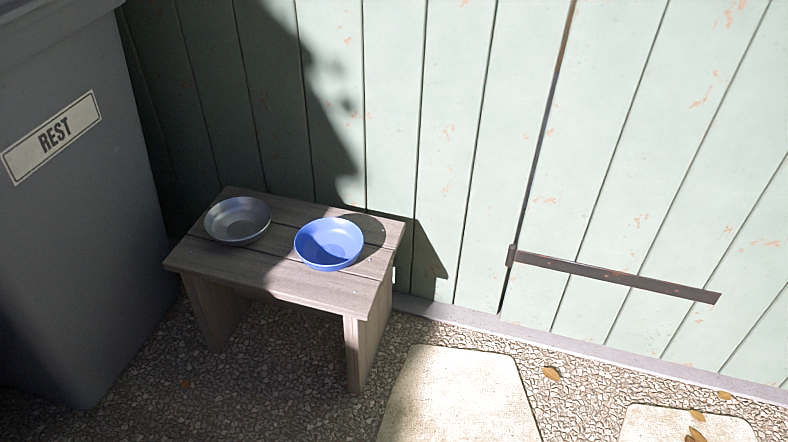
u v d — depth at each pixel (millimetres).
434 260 1323
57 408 1211
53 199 908
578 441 1169
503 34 913
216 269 1085
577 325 1287
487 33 920
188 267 1089
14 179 822
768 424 1203
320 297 1036
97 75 930
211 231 1136
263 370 1286
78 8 834
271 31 1038
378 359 1310
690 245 1048
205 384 1259
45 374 1059
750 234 994
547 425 1195
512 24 898
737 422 1199
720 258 1047
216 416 1201
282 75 1097
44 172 875
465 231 1231
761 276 1046
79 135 926
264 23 1031
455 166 1120
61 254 959
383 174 1191
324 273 1081
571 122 953
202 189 1404
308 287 1054
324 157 1209
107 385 1201
